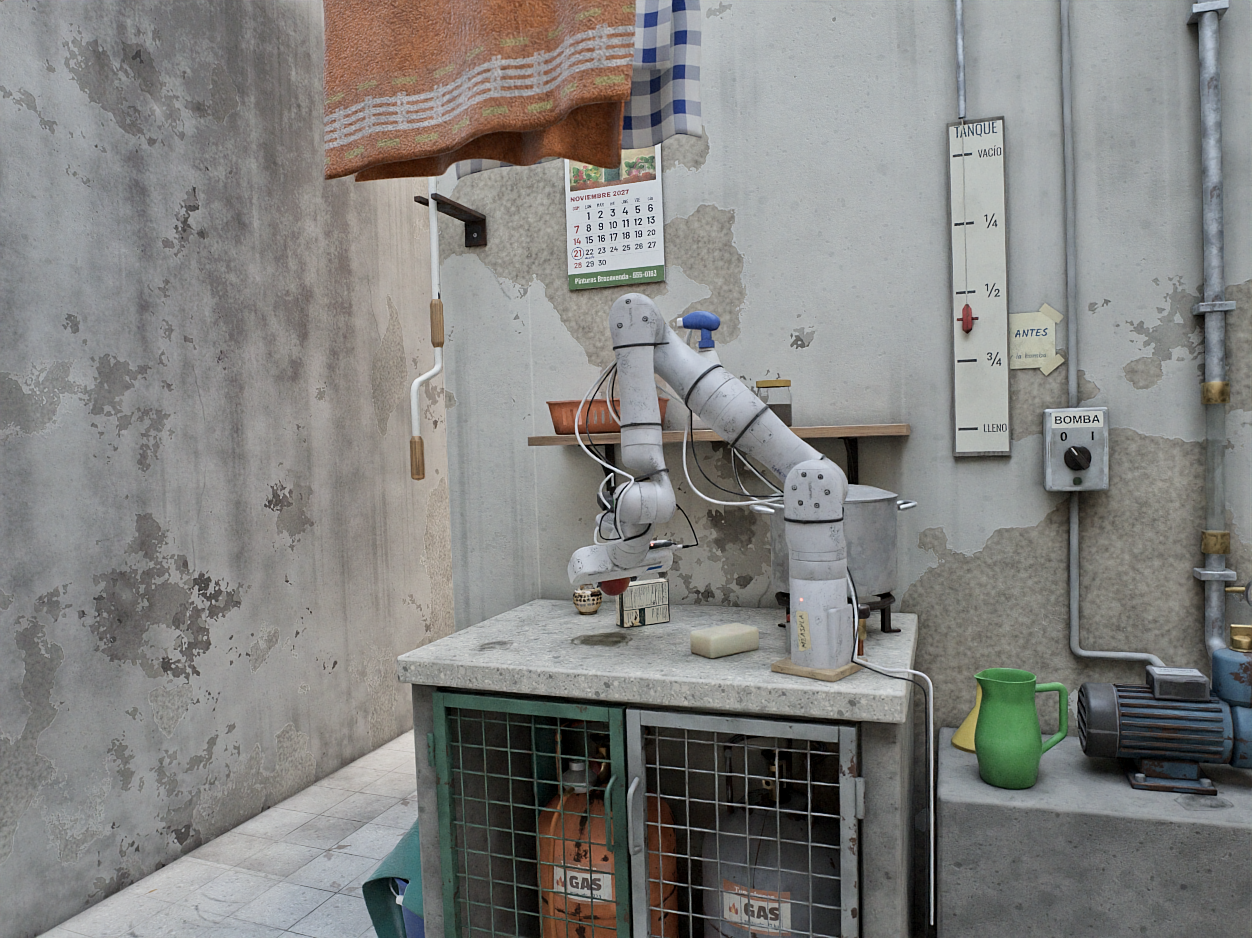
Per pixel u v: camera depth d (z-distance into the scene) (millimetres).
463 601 2186
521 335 2087
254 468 2898
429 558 3880
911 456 1786
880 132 1771
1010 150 1686
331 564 3259
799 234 1841
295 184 3095
